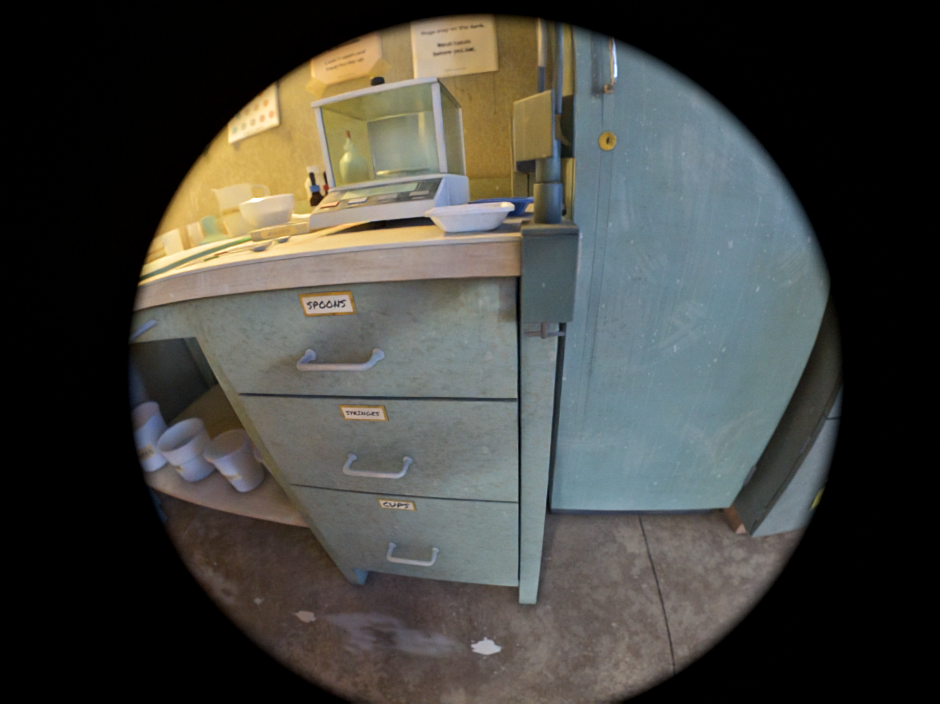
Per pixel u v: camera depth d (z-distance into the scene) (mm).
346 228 468
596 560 858
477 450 454
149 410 846
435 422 433
